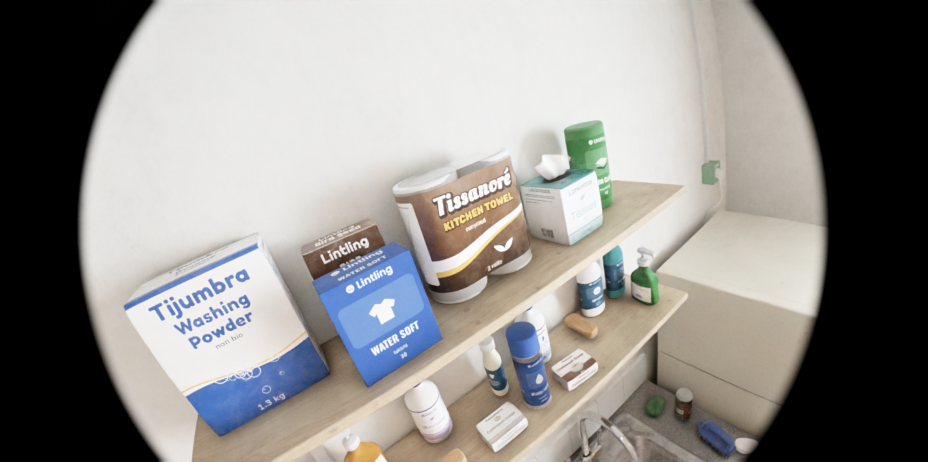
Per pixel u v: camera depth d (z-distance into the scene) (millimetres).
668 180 1110
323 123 534
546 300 884
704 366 1027
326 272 495
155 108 409
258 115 483
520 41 700
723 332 923
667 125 1054
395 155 605
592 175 649
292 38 486
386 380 451
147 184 421
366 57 548
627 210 719
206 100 443
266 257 429
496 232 578
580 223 651
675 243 1215
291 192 528
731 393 959
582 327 824
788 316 724
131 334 433
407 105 600
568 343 833
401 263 444
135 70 383
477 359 795
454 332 507
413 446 681
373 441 687
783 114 1079
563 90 787
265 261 421
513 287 574
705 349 1001
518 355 632
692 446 959
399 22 565
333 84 530
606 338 807
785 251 913
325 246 488
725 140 1334
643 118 975
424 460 643
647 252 813
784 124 1091
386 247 479
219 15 427
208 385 401
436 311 574
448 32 614
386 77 572
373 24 543
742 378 907
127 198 409
